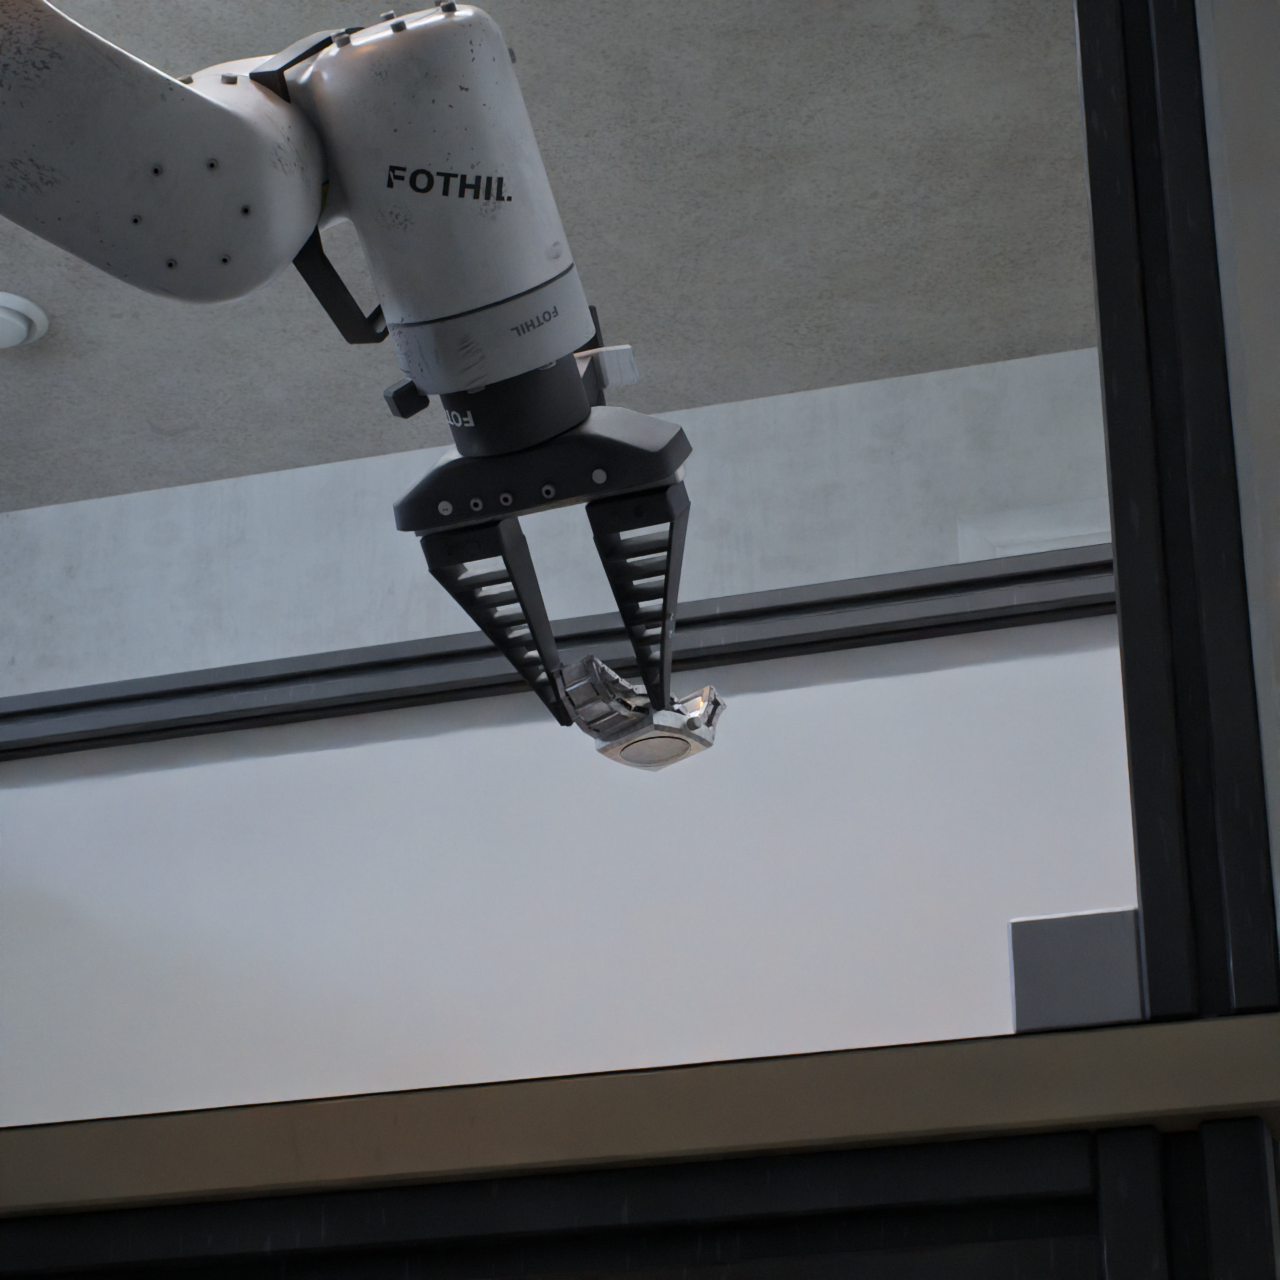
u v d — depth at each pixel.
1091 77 1.012
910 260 3.816
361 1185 0.968
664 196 3.663
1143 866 0.914
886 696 2.260
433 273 1.134
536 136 3.532
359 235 1.154
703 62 3.390
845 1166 0.923
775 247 3.782
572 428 1.171
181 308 3.914
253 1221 0.981
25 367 4.063
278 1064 2.320
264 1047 2.329
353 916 2.342
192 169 1.076
